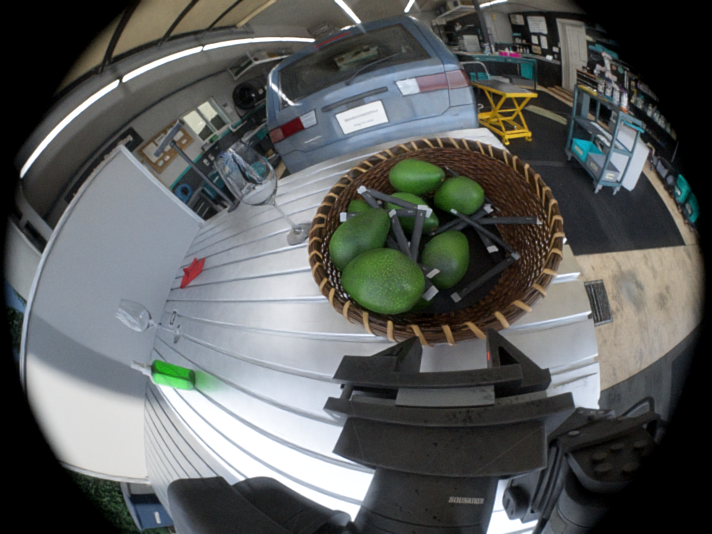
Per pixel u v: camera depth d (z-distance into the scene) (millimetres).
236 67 2248
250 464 200
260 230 498
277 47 2431
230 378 301
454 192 220
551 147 1188
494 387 56
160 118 1318
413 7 1696
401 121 1008
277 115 1083
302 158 1355
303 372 270
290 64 824
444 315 217
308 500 51
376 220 210
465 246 197
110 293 384
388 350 114
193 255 693
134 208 488
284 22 1283
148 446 289
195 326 432
